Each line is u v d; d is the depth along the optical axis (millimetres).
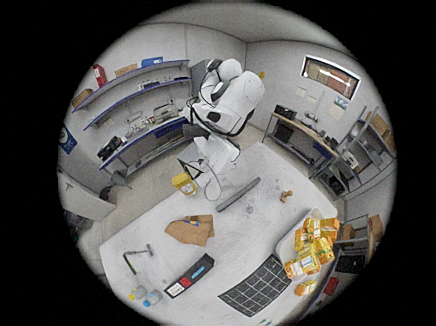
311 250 122
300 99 1044
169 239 236
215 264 198
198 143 266
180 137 1623
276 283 118
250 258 214
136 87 516
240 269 185
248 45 742
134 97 601
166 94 973
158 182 1179
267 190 403
